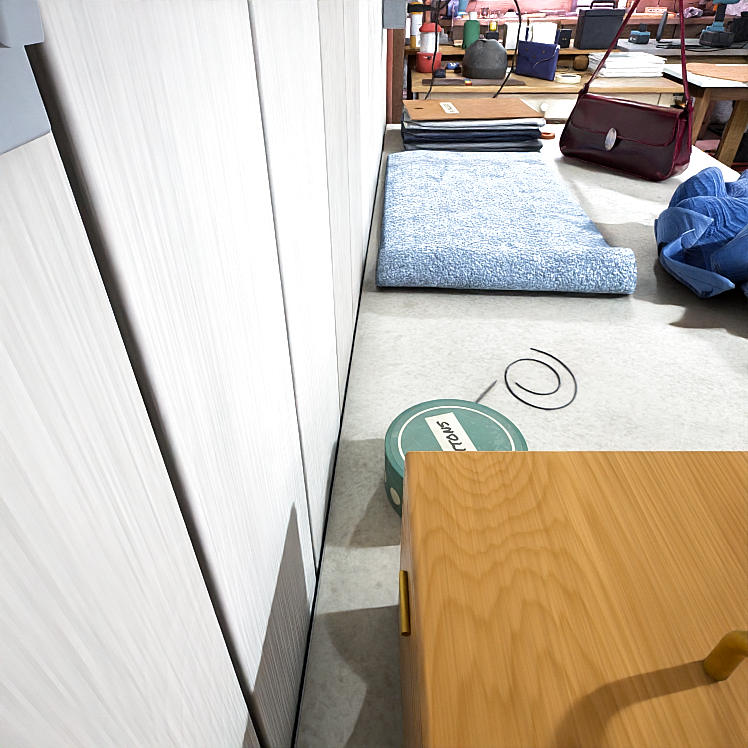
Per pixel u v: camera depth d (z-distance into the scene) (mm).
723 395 546
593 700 182
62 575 89
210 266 153
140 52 109
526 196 966
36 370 81
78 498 92
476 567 223
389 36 1430
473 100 1411
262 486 221
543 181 1030
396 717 313
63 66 85
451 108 1329
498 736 174
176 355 132
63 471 88
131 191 107
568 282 696
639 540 233
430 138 1266
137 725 117
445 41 3183
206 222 149
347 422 518
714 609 208
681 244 731
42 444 83
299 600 319
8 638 76
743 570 221
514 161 1141
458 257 709
